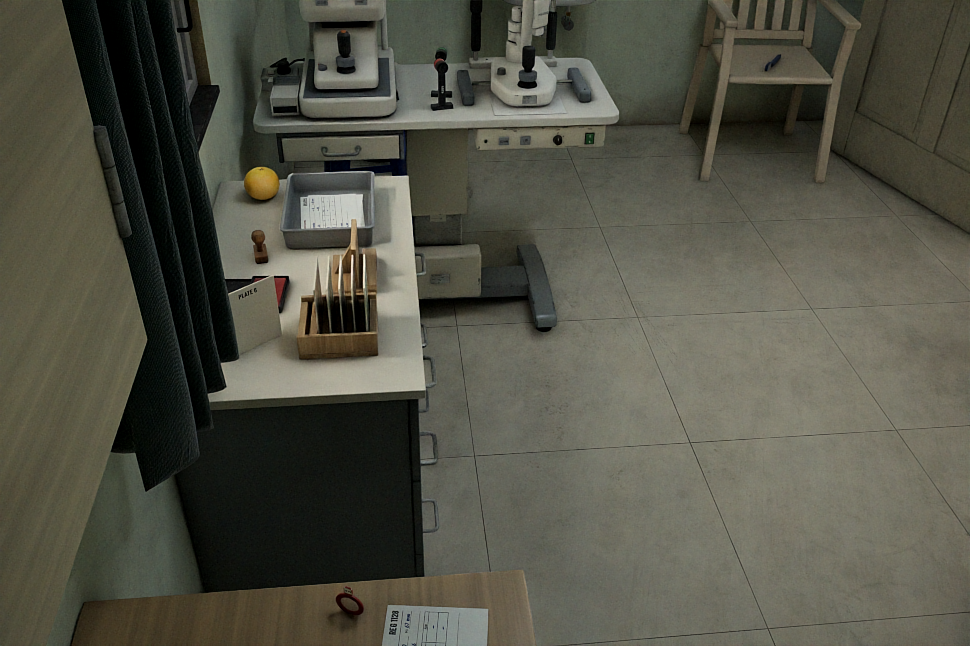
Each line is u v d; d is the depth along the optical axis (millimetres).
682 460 2428
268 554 1747
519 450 2448
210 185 2051
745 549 2182
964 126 3369
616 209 3570
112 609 1120
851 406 2621
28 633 334
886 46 3634
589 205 3593
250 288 1557
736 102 4230
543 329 2888
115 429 445
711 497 2319
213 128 2117
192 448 1114
